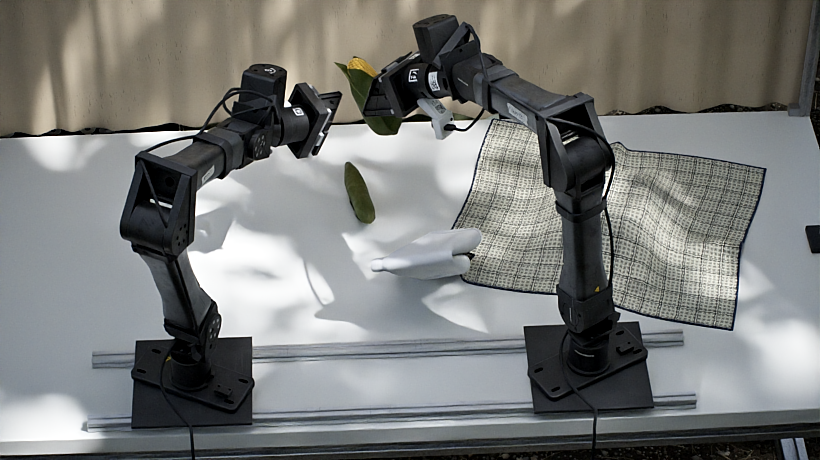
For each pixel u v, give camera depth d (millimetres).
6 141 3745
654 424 3259
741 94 3792
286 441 3242
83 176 3672
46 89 3705
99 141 3742
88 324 3401
